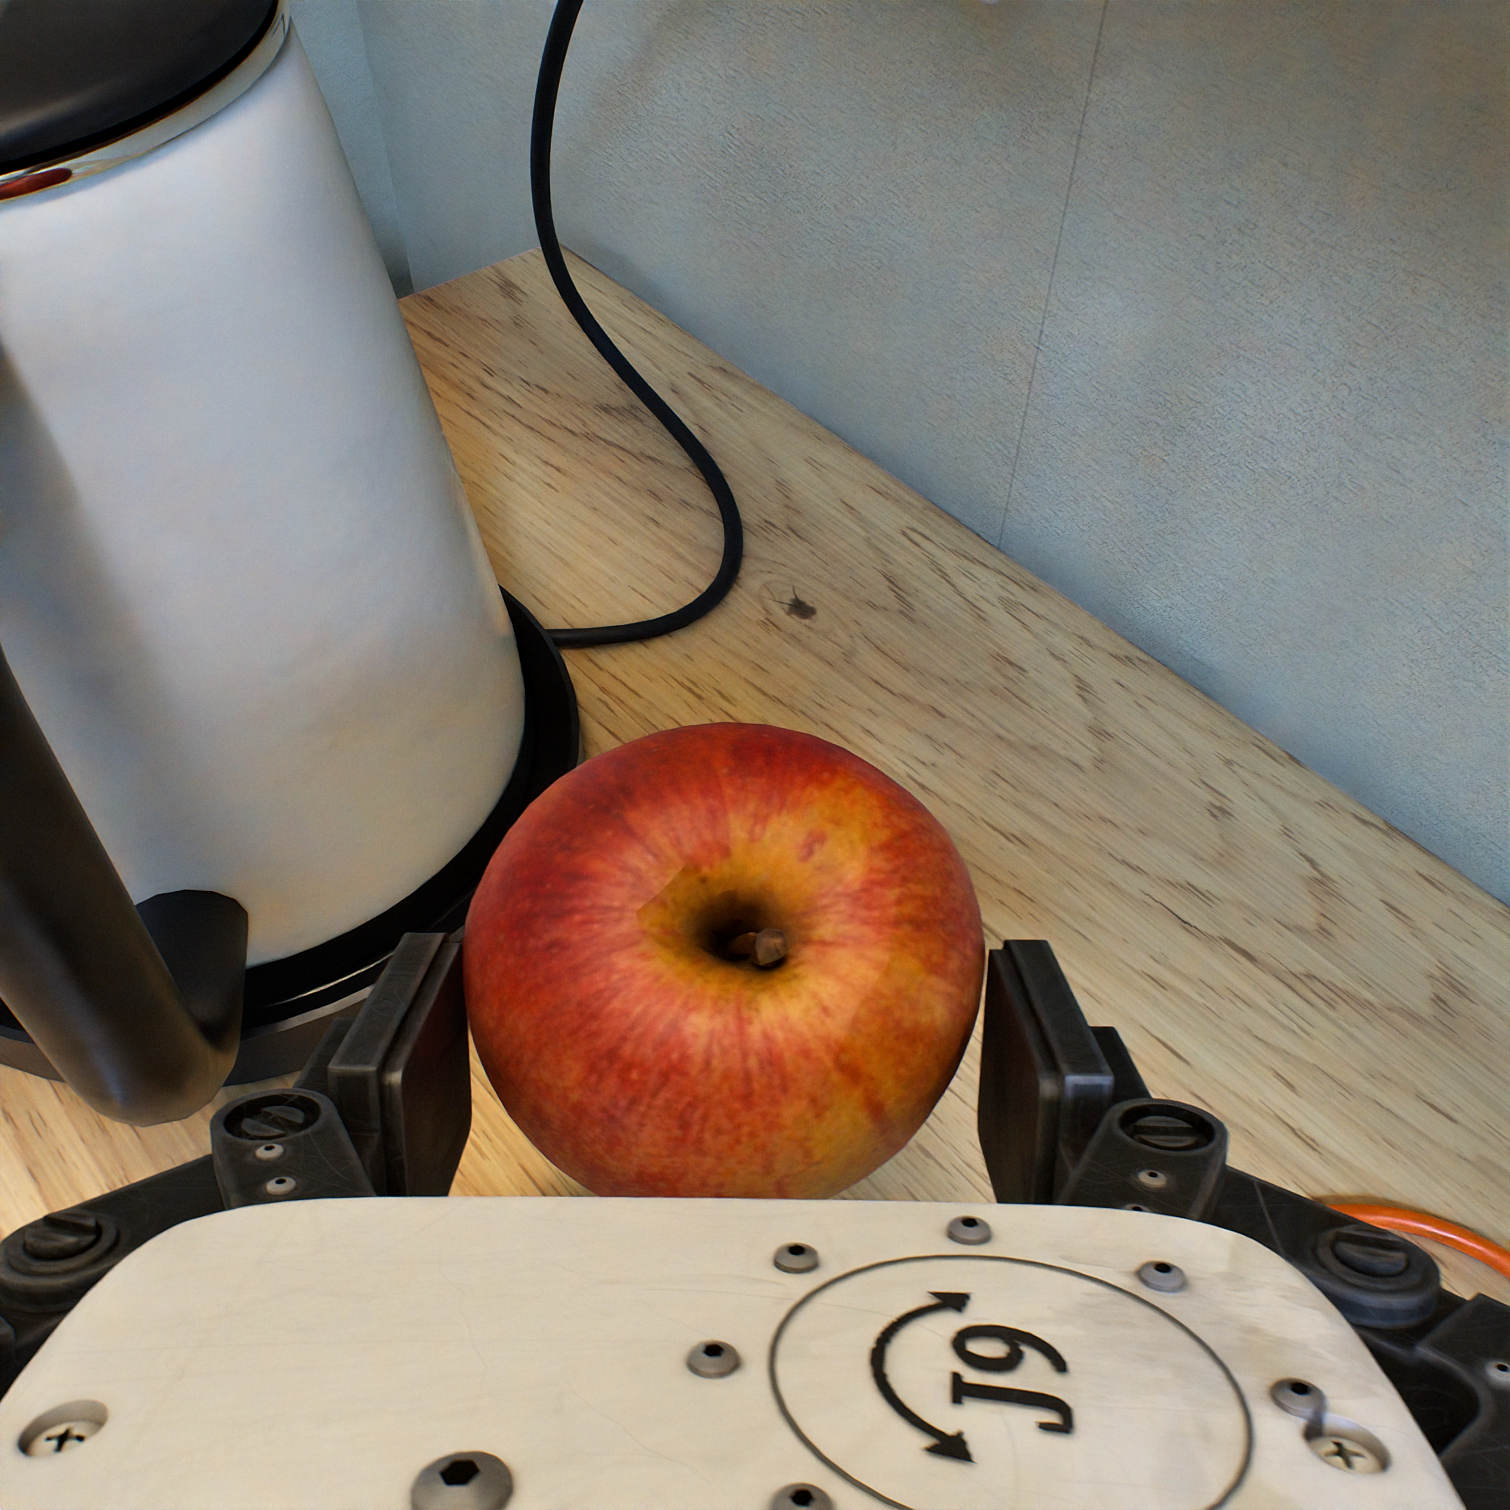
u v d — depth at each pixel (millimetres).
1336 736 409
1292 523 382
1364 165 315
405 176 686
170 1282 114
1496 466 328
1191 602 426
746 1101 167
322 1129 149
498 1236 119
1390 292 326
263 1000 340
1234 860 384
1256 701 427
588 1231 120
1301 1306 112
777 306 509
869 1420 96
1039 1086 159
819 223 468
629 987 169
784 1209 124
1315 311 343
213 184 223
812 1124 169
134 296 221
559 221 596
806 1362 102
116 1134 333
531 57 549
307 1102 155
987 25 374
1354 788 414
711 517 471
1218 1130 150
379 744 305
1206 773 403
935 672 427
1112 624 459
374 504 278
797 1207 125
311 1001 334
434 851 337
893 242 445
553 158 574
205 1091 259
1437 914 373
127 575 247
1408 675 378
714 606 441
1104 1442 95
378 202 703
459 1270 114
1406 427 341
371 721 300
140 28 212
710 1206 125
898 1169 328
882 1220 123
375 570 284
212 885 302
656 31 482
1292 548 386
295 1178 140
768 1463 92
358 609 284
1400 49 296
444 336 536
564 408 508
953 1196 324
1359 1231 139
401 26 614
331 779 300
